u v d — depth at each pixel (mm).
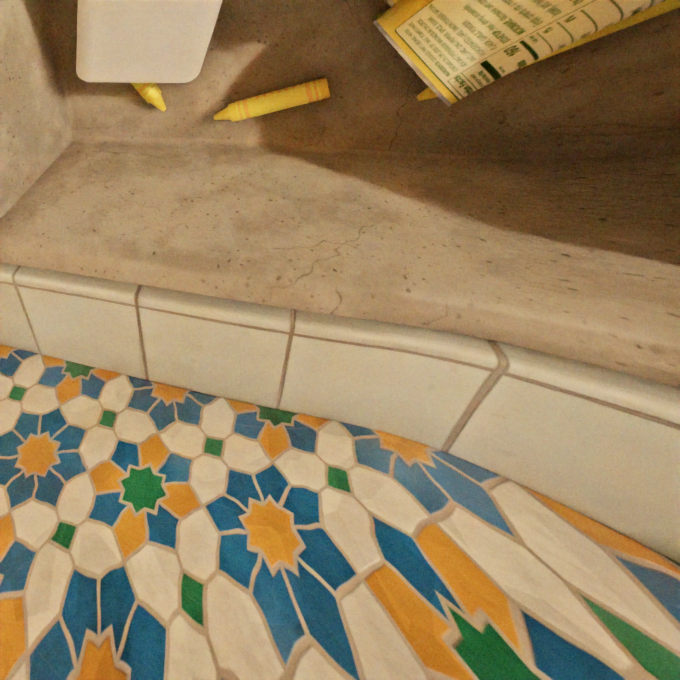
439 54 225
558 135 295
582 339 197
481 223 250
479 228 247
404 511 242
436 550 233
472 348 217
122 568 232
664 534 241
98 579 230
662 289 210
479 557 234
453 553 233
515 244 234
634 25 265
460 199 272
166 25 293
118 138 414
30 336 356
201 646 211
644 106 283
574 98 284
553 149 300
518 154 304
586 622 228
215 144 381
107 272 279
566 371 209
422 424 257
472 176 292
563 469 239
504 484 254
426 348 222
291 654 210
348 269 234
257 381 288
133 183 345
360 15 287
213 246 266
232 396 308
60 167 387
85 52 306
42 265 299
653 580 241
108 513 255
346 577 224
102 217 309
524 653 219
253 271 246
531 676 216
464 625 220
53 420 313
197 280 255
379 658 211
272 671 207
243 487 257
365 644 213
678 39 268
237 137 372
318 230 266
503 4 210
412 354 228
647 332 195
